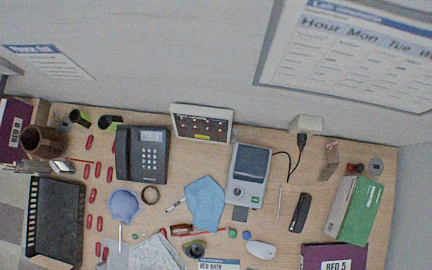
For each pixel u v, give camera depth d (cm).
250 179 79.9
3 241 159.0
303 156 91.9
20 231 160.2
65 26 37.3
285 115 76.5
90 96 84.6
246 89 59.6
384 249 85.2
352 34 30.2
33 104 93.5
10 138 81.9
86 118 93.2
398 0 22.0
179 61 49.0
